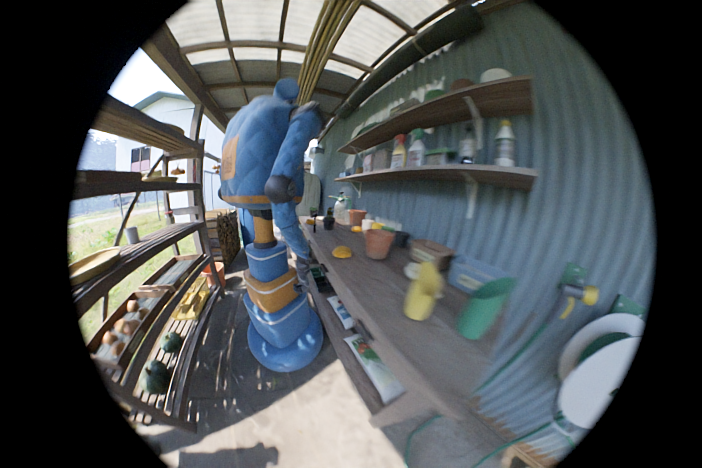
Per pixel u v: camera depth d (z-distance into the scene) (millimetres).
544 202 251
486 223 474
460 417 360
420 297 256
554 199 221
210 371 397
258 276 569
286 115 351
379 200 1099
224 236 1420
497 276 374
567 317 157
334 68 829
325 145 2366
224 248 1391
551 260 243
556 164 185
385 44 528
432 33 239
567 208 182
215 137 3239
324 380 625
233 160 328
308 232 843
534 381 185
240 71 534
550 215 242
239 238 2037
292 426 325
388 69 593
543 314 248
